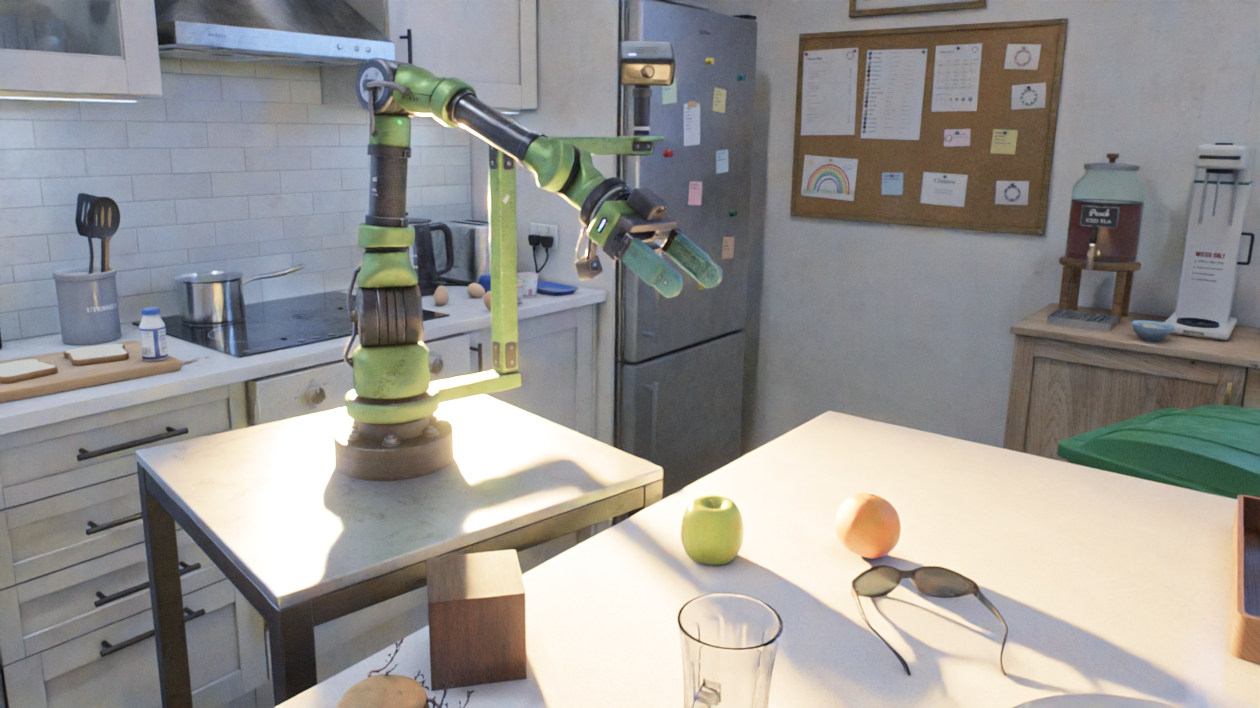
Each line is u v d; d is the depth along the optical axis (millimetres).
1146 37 2586
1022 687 816
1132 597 978
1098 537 1123
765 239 3463
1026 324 2519
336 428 1435
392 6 2358
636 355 2798
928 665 848
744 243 3226
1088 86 2697
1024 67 2786
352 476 1233
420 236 2630
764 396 3576
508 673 813
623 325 2817
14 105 1991
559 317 2677
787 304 3447
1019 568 1040
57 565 1659
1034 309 2891
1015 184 2854
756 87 3387
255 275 2500
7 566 1593
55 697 1696
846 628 909
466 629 795
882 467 1347
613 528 1129
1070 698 764
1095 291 2772
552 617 922
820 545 1091
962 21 2892
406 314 1229
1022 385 2515
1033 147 2806
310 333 2132
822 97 3213
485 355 2466
